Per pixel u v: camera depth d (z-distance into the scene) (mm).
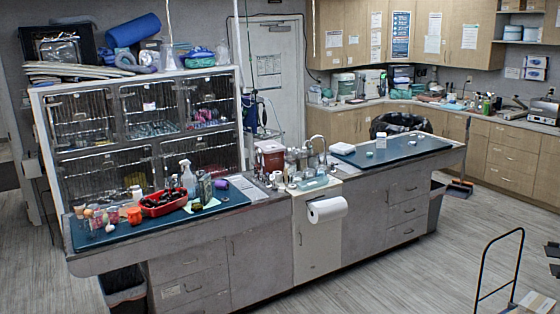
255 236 2935
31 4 4041
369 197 3416
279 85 5791
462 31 5210
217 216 2718
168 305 2726
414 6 5779
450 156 3801
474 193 4919
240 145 4721
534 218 4277
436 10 5492
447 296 3189
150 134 4270
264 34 5473
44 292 3441
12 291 3465
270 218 2944
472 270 3488
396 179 3508
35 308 3247
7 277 3663
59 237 4327
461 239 3963
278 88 5796
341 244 3397
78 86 3708
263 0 5259
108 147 4000
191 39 4933
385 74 5953
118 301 2632
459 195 4877
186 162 2874
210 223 2709
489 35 4898
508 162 4693
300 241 3122
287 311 3115
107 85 3846
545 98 4350
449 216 4410
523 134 4473
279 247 3073
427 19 5650
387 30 6385
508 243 3854
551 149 4235
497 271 3456
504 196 4804
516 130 4536
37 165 4021
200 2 4870
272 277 3117
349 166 3471
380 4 5796
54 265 3825
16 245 4198
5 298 3377
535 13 4665
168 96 4608
